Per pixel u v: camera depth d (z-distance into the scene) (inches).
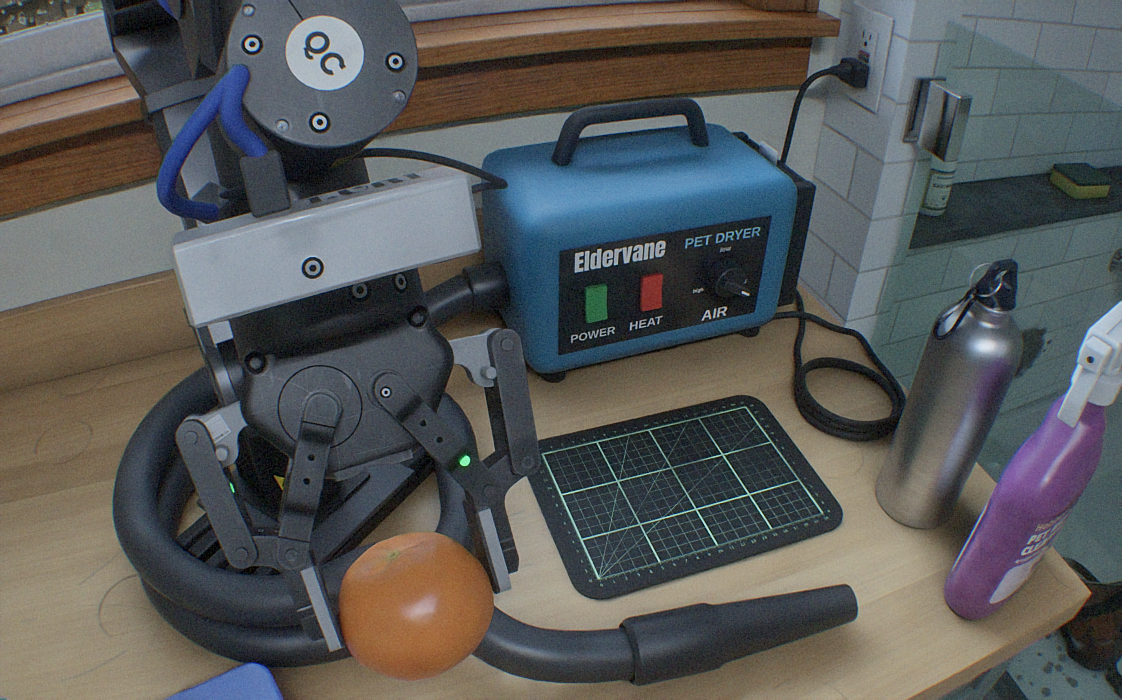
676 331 30.79
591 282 27.84
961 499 26.12
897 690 20.64
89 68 26.36
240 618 20.03
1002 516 19.77
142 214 29.16
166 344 32.13
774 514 25.70
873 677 21.02
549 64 30.80
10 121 24.32
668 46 31.97
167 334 31.87
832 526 25.25
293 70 8.52
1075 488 18.98
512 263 28.82
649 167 29.01
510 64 30.26
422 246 9.42
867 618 22.59
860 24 32.72
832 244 39.50
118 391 30.45
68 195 26.90
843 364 31.19
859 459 27.73
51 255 28.58
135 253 30.01
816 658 21.62
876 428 28.28
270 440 11.58
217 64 10.02
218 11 9.49
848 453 27.97
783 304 32.83
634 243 27.43
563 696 20.92
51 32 25.41
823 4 33.63
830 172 38.18
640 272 28.31
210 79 20.30
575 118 28.16
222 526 11.29
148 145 27.06
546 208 26.48
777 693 20.82
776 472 27.15
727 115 35.79
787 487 26.61
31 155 25.40
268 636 20.65
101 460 27.44
